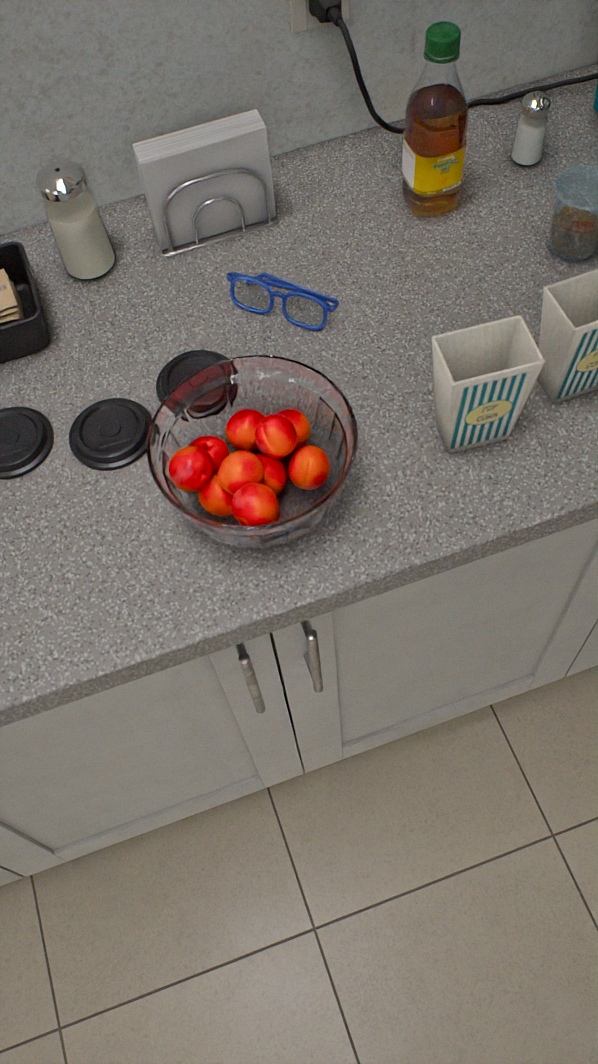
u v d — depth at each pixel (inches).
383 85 43.91
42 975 59.81
